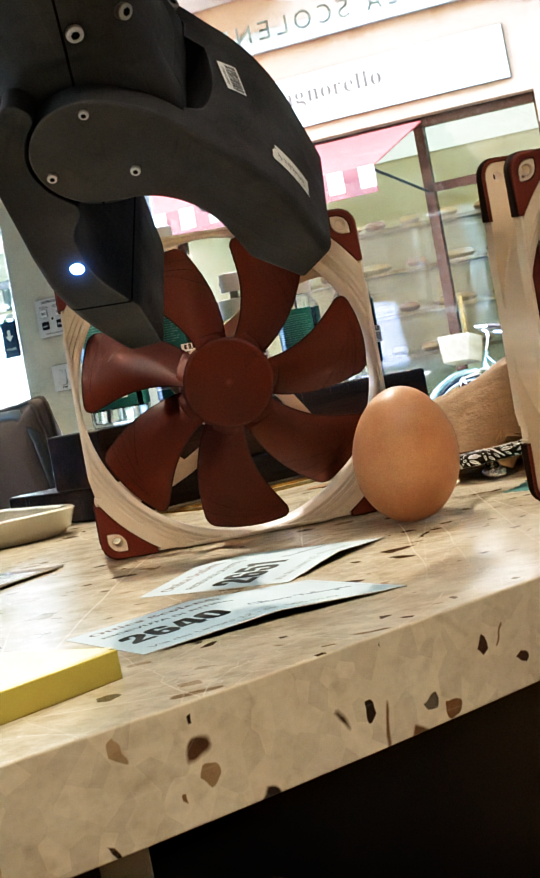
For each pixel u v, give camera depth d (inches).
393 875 28.44
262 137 22.26
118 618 20.96
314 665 15.76
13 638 20.74
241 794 14.98
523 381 24.93
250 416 28.64
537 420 25.11
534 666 18.07
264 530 28.67
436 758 27.24
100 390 28.37
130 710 14.67
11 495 98.53
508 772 26.10
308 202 22.71
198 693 14.94
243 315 28.65
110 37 20.49
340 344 29.01
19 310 196.64
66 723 14.55
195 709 14.70
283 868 30.63
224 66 22.72
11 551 34.14
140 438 28.78
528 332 24.39
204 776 14.70
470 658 17.34
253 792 15.08
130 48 20.65
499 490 28.86
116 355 28.62
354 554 23.37
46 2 19.83
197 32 22.90
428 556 21.70
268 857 30.90
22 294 196.14
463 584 18.69
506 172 24.03
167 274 28.66
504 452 28.86
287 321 43.66
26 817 13.35
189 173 21.42
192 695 14.89
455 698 17.12
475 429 31.20
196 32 22.88
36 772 13.47
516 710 25.78
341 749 15.91
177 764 14.50
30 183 21.41
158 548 28.59
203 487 29.15
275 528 28.69
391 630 16.55
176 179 21.48
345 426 28.92
